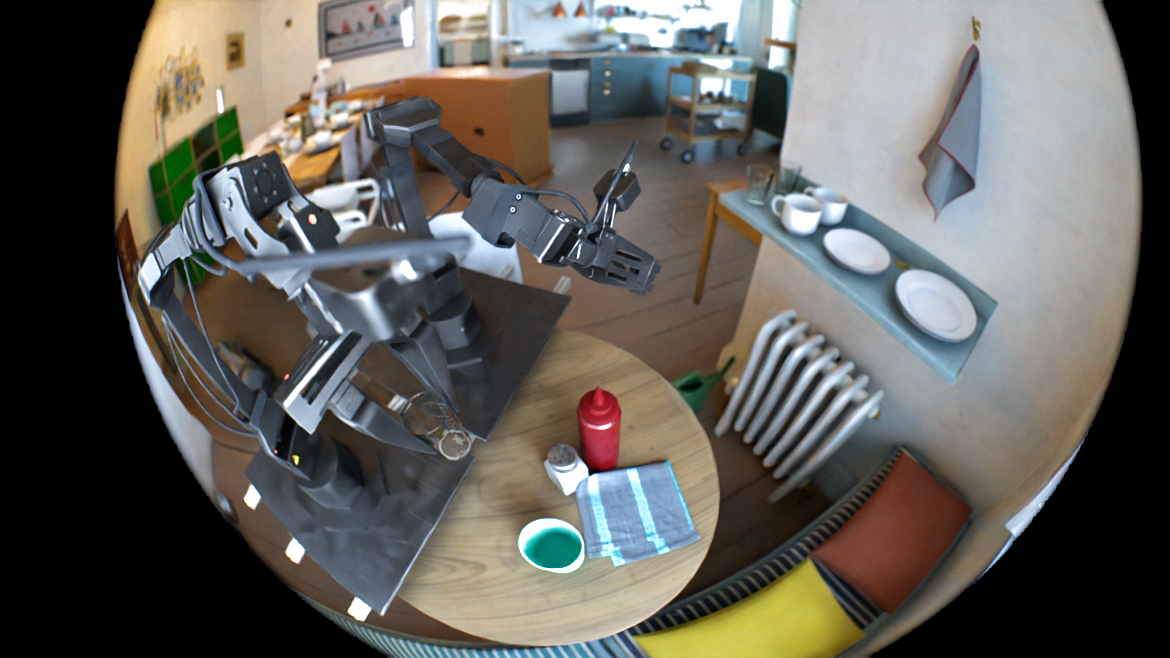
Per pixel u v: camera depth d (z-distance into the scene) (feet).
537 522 1.010
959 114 1.564
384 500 1.033
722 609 1.001
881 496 1.480
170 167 2.862
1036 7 0.816
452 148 1.428
